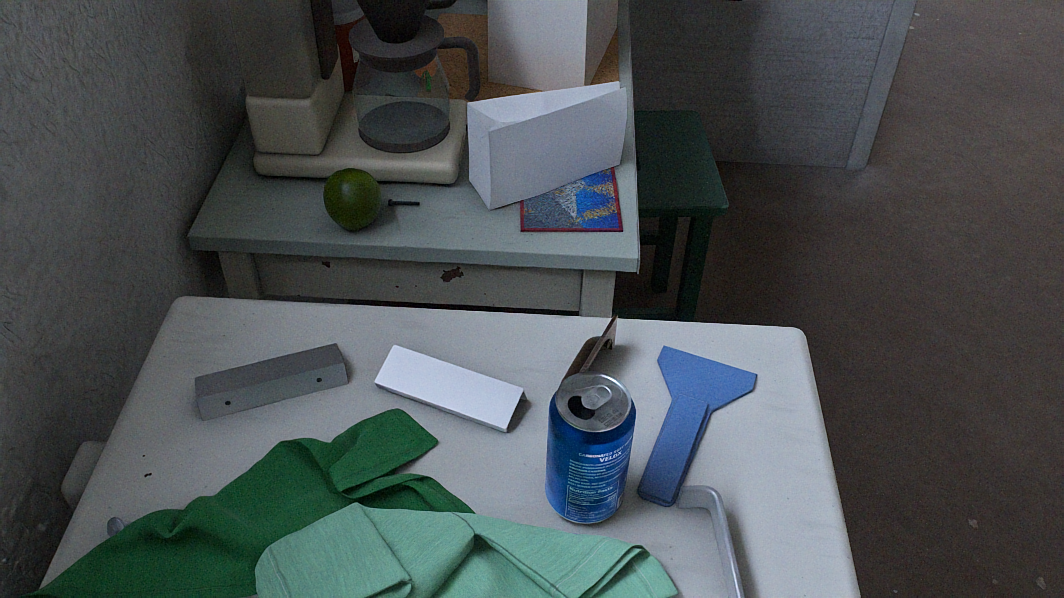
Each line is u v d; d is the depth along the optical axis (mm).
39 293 859
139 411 818
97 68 944
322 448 755
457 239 1173
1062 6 3339
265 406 825
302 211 1207
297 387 830
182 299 921
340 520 710
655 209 1685
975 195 2499
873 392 1987
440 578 686
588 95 1214
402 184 1253
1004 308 2183
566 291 1240
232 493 747
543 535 708
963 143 2678
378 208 1163
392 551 705
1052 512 1774
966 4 3324
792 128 2501
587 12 1318
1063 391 1999
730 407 836
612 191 1246
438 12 1607
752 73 2396
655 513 754
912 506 1780
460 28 1559
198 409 821
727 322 2130
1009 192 2513
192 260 1222
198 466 777
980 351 2080
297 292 1267
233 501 742
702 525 747
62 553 716
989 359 2063
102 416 994
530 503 759
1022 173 2579
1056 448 1886
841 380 2010
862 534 1733
